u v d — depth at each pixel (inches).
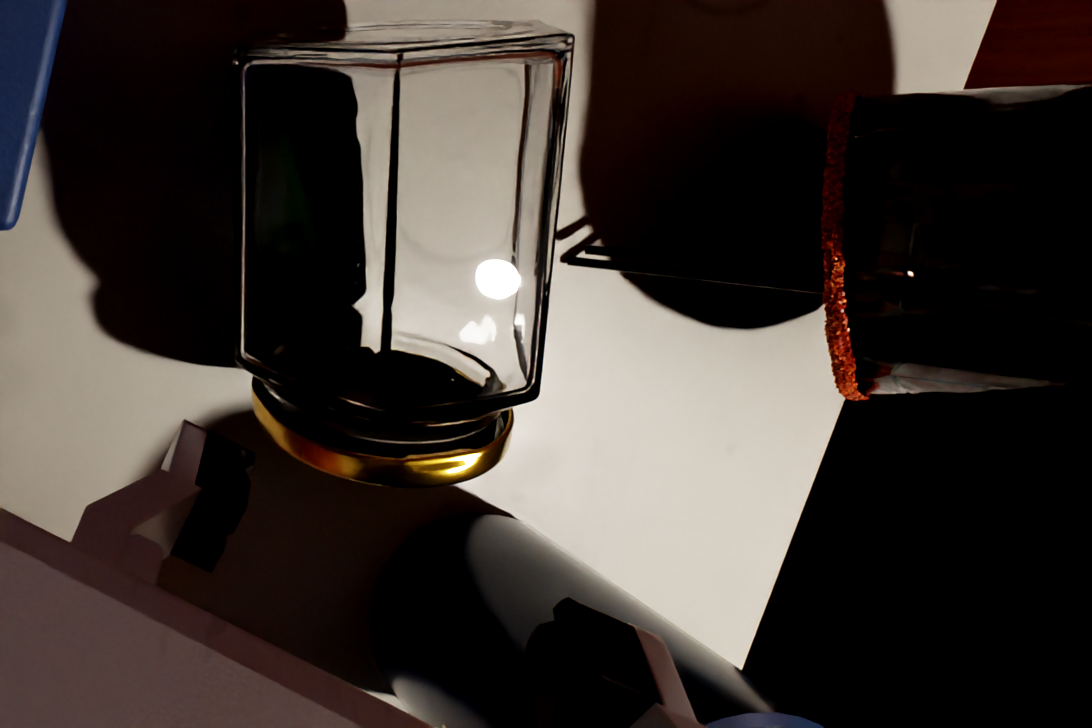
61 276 9.31
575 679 5.12
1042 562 20.07
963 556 21.47
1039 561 20.12
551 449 10.50
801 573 24.89
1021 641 20.07
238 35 9.22
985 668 20.56
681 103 10.09
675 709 4.83
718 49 10.06
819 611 24.20
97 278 9.37
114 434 9.65
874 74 10.41
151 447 9.74
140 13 9.03
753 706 6.96
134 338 9.53
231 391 9.78
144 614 4.06
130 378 9.59
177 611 4.15
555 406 10.42
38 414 9.49
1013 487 20.89
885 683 22.34
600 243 10.19
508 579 9.03
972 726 20.52
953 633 21.29
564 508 10.64
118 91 9.12
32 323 9.34
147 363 9.59
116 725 3.56
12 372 9.38
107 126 9.15
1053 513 20.10
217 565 10.07
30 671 3.67
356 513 10.23
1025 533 20.48
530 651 5.69
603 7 9.78
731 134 10.24
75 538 4.74
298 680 3.98
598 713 5.03
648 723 4.86
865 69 10.38
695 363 10.62
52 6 4.83
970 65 10.59
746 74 10.16
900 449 23.32
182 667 3.87
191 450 5.72
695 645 7.87
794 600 24.88
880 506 23.43
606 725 5.04
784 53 10.19
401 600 9.82
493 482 10.44
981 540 21.22
